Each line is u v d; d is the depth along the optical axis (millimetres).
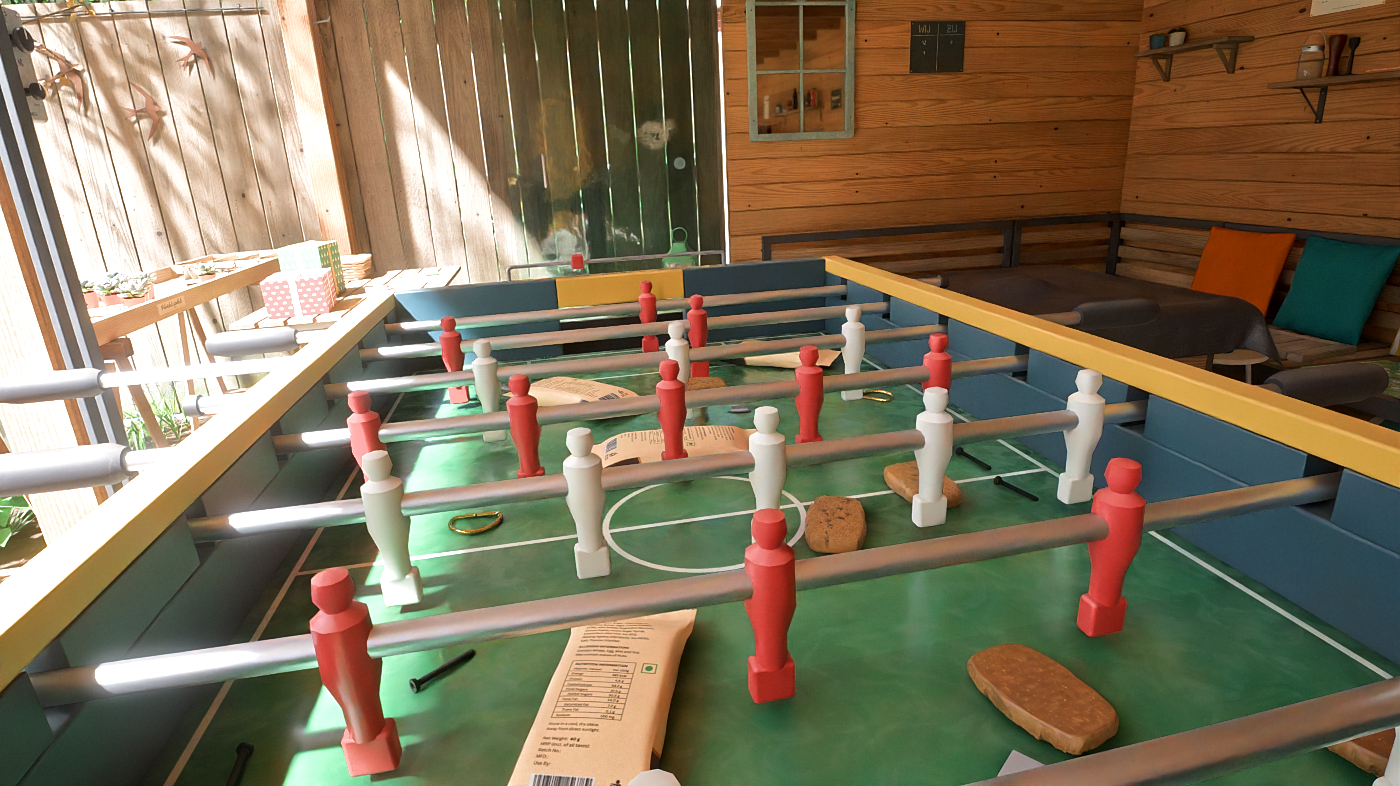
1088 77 3801
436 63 3213
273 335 968
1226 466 494
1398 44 2618
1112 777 235
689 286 1156
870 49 3531
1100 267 4062
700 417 841
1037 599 474
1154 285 2212
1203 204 3538
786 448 514
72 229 3112
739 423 816
